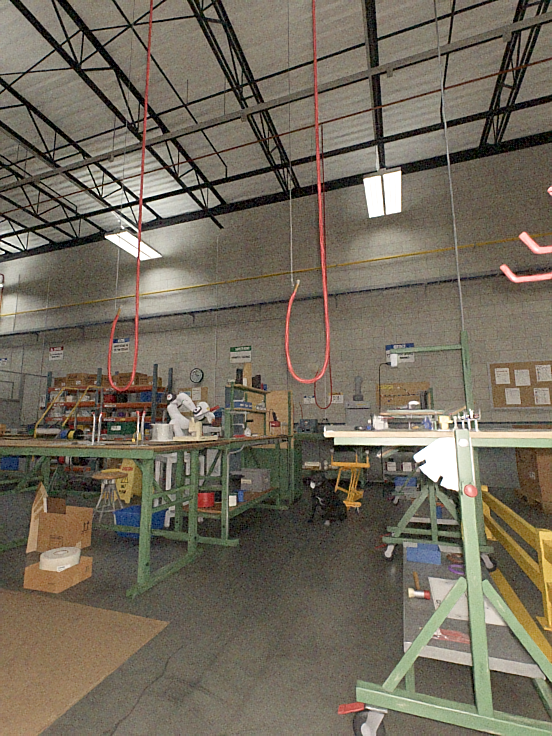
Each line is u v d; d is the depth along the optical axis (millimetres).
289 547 3008
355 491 4535
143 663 1540
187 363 8241
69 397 8465
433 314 6626
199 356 8161
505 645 1374
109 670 1488
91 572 2444
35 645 1661
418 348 2979
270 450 4858
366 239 7249
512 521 2366
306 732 1190
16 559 2756
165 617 1910
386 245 7097
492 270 6153
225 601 2083
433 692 1366
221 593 2183
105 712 1276
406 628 1492
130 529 2997
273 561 2698
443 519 3092
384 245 7110
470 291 6473
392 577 2406
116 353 8971
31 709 1284
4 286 10747
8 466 6410
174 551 2921
